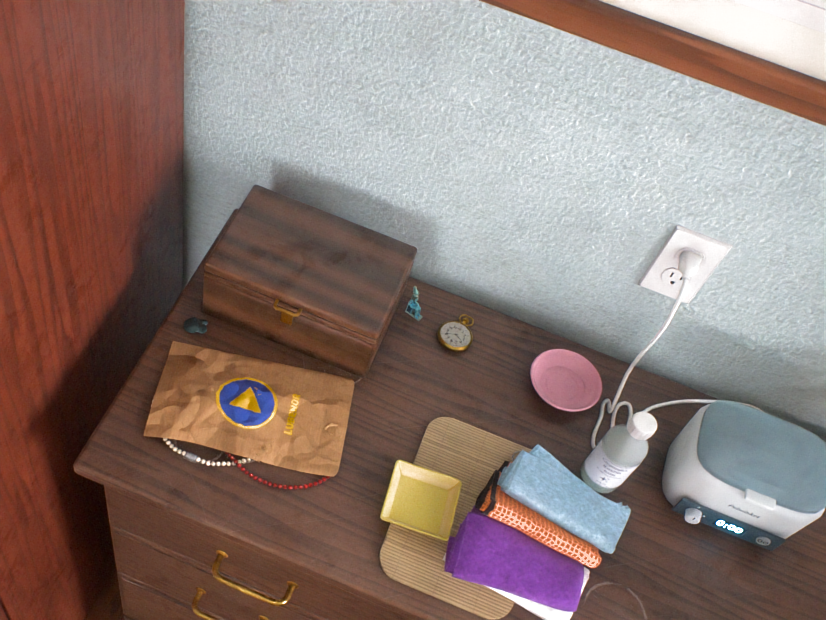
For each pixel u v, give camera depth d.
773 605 1.142
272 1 1.103
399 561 1.104
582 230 1.195
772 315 1.185
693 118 1.015
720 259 1.141
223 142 1.317
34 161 0.919
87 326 1.233
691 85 0.986
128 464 1.130
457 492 1.141
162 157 1.252
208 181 1.392
